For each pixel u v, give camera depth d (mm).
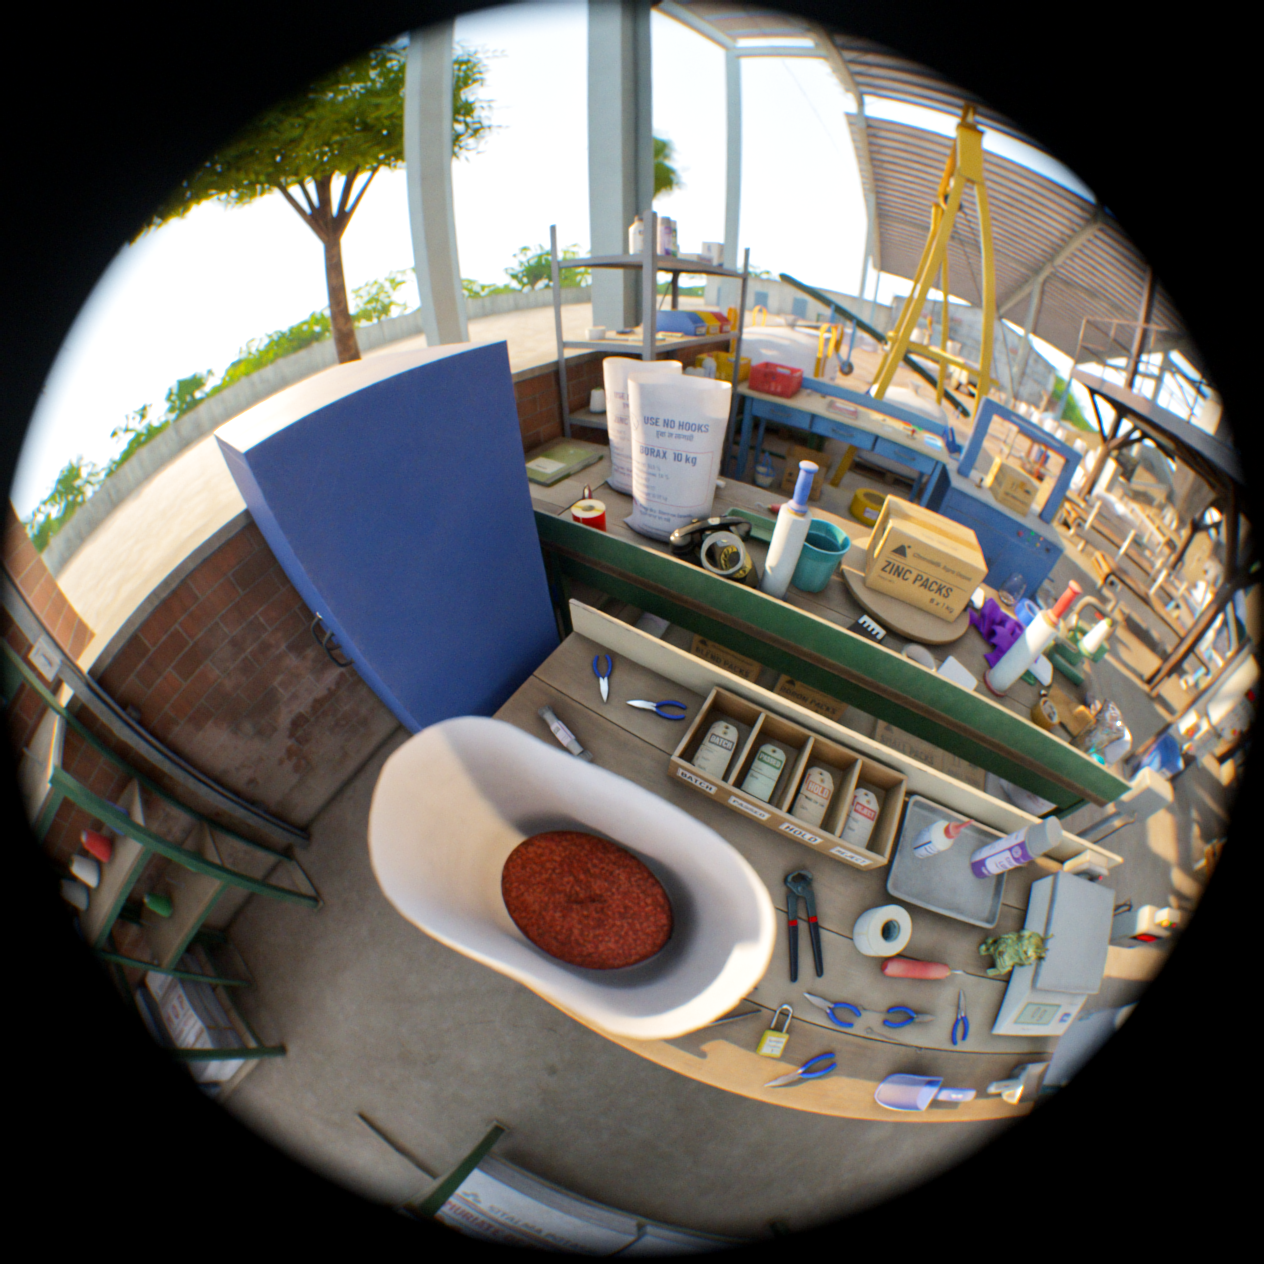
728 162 4741
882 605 931
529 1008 911
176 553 637
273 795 1084
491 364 499
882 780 620
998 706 640
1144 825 781
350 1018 734
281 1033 547
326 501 384
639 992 257
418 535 536
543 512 1120
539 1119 576
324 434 342
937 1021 303
